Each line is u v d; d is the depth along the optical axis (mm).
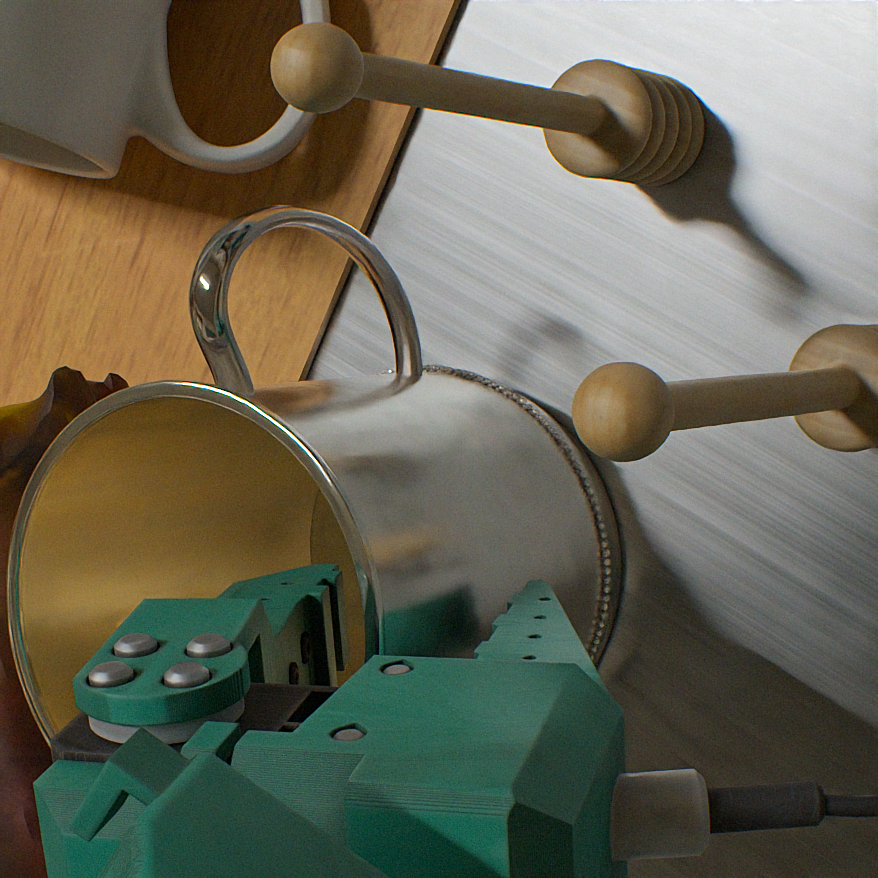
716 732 326
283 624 270
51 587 314
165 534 338
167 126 345
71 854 215
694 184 317
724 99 312
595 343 332
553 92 284
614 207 327
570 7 327
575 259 333
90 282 401
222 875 169
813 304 306
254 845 175
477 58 340
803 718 315
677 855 222
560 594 311
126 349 397
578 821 201
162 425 312
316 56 232
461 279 348
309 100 235
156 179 387
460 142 345
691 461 323
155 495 331
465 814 195
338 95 235
